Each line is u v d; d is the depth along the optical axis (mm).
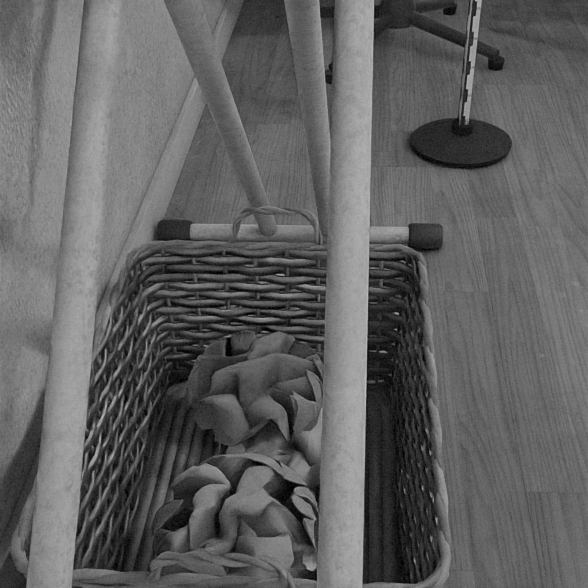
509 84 1735
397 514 872
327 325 507
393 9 1844
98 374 799
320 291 956
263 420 835
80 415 508
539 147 1514
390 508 877
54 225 903
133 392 905
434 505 662
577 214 1333
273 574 701
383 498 887
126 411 876
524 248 1262
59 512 491
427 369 769
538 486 904
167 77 1410
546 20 2025
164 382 1025
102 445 803
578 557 832
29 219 835
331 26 2034
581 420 979
